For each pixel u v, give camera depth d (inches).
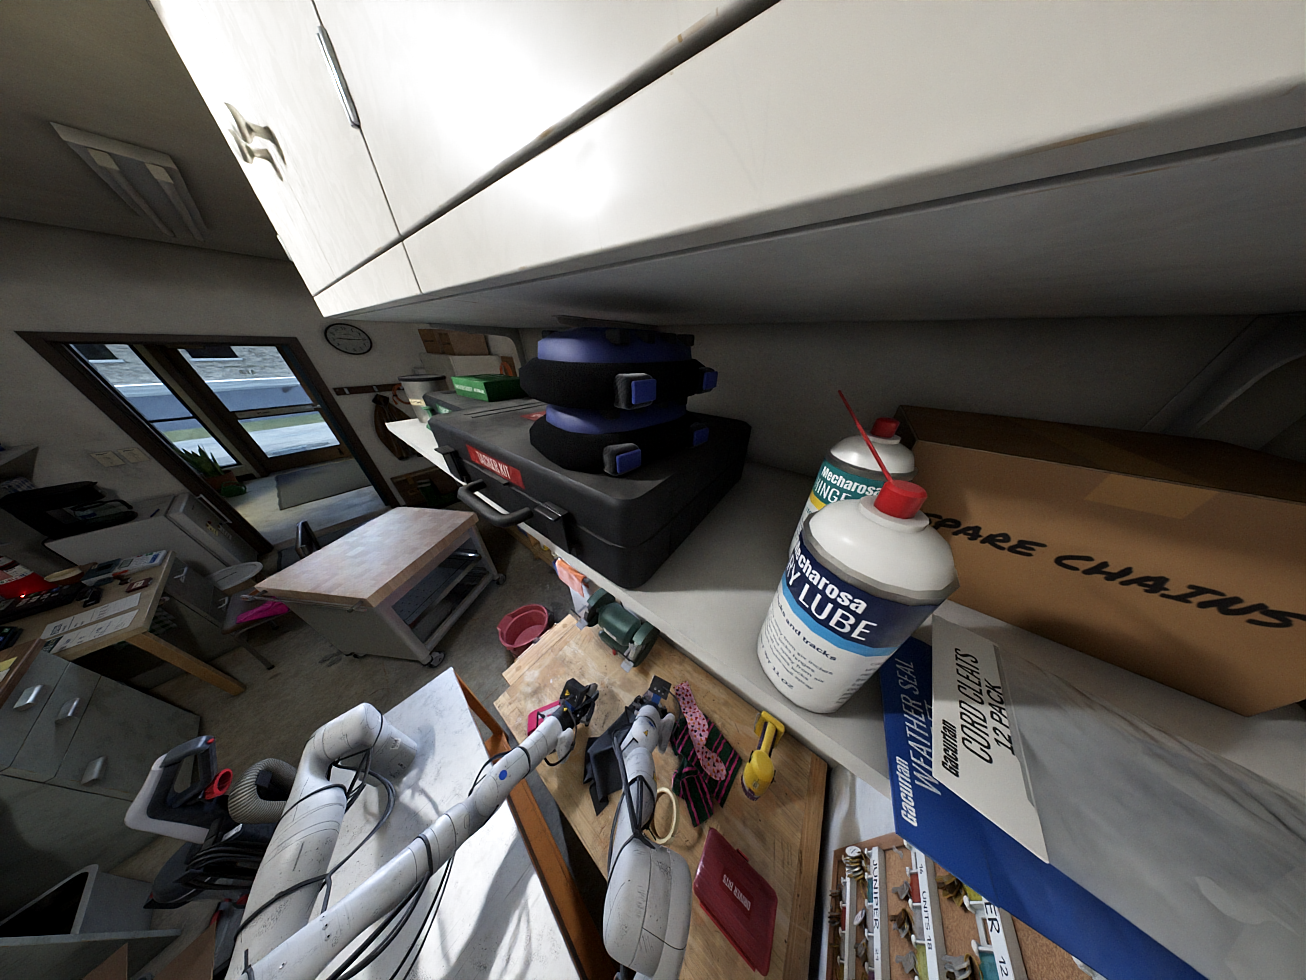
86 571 61.51
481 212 5.98
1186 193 2.43
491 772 23.40
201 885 28.15
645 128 3.47
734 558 11.90
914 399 14.73
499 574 88.31
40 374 63.58
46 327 62.64
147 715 47.23
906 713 6.51
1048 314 10.13
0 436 62.37
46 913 33.50
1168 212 2.76
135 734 44.25
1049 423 11.31
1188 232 3.19
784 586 6.55
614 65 3.39
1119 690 7.56
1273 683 6.59
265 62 9.51
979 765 5.08
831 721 6.78
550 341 8.88
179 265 72.14
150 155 34.21
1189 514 6.37
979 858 4.67
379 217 9.12
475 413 17.44
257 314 83.41
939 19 2.04
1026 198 2.58
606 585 10.87
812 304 9.23
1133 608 7.47
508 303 11.00
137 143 33.12
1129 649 7.83
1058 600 8.33
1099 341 10.77
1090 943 4.00
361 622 54.53
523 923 22.38
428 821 26.98
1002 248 3.83
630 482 9.33
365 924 15.71
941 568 4.29
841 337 15.50
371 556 57.99
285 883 16.82
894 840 18.42
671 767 31.63
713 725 34.64
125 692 46.44
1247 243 3.45
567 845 43.43
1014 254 4.05
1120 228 3.13
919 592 4.30
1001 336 12.14
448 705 35.54
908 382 14.59
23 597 51.38
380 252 10.56
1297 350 8.14
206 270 75.17
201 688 61.38
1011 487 7.97
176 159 36.01
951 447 8.42
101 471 72.34
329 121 8.46
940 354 13.48
